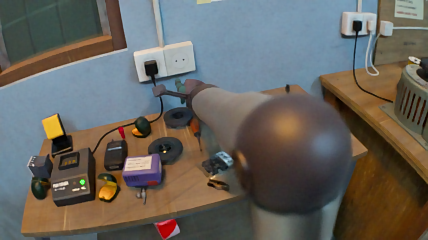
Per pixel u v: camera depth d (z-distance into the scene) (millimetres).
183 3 740
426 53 1140
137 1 698
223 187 593
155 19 729
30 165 621
